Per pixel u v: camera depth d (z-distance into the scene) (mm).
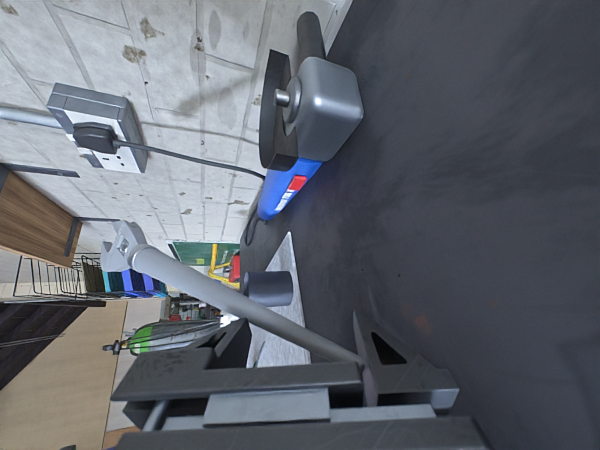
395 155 164
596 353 75
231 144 460
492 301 103
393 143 166
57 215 643
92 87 327
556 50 88
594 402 75
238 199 692
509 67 102
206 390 74
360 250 195
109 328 3981
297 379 74
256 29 274
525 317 92
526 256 93
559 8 88
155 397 76
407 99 156
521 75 98
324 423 63
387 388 91
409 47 157
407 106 156
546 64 91
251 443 61
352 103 187
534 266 91
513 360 95
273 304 324
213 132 426
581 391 78
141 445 63
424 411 69
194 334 1816
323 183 268
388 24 178
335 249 234
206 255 1303
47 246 611
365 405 178
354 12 225
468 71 119
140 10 249
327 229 252
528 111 95
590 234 78
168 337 1728
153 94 344
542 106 91
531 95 94
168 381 78
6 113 336
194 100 359
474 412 107
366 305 184
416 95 149
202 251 1211
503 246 100
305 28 237
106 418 3602
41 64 293
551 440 83
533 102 94
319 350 113
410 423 61
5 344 2662
